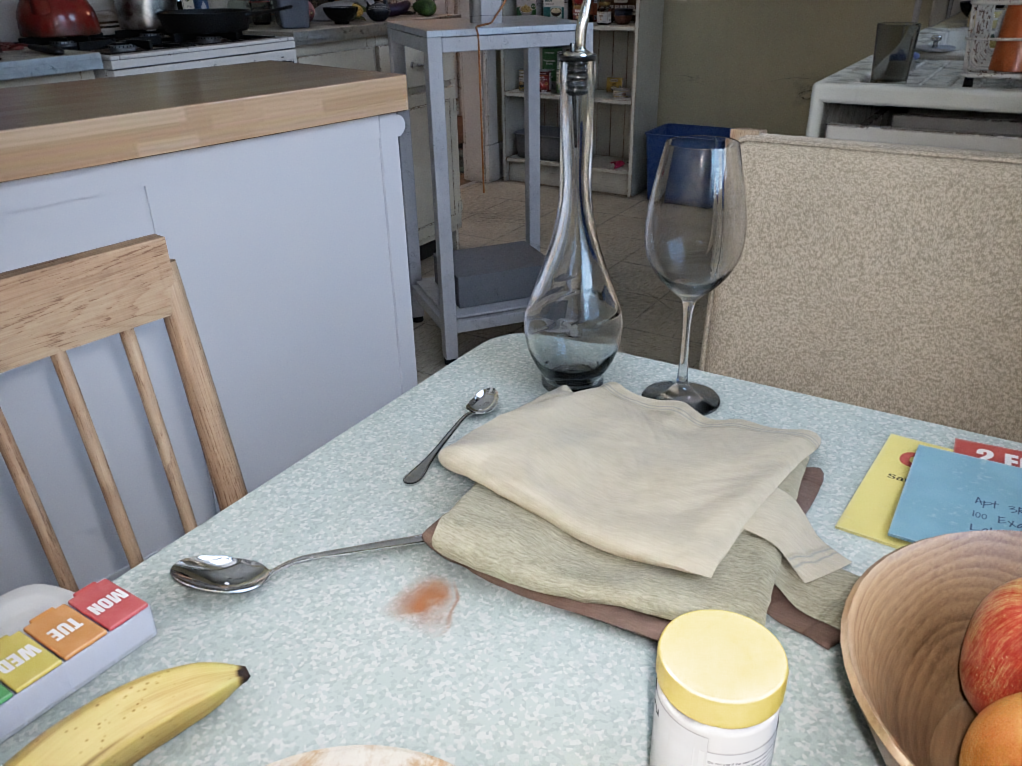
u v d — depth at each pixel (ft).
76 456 4.413
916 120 5.677
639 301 9.852
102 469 2.576
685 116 14.107
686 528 1.745
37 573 4.438
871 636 1.359
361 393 5.846
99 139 3.973
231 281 4.811
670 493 1.881
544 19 7.937
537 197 9.291
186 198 4.463
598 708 1.473
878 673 1.345
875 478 2.087
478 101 14.543
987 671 1.303
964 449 2.191
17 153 3.731
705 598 1.586
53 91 4.734
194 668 1.439
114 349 4.401
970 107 4.041
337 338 5.536
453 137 10.784
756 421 2.361
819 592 1.706
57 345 2.432
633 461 2.019
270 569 1.792
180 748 1.416
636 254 11.395
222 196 4.618
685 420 2.312
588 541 1.762
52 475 4.345
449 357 8.336
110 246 2.518
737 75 13.410
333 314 5.452
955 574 1.486
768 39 12.963
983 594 1.493
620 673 1.543
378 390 5.965
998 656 1.280
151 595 1.757
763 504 1.863
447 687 1.521
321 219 5.164
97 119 3.941
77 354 4.262
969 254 2.970
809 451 2.105
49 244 4.012
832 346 3.287
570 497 1.861
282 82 4.986
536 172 9.162
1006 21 4.208
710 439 2.164
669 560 1.668
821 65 12.719
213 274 4.711
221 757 1.398
